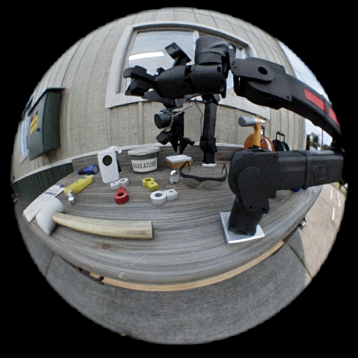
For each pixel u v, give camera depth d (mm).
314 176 56
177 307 339
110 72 368
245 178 107
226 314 204
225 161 671
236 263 109
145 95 203
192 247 149
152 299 395
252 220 127
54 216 109
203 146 518
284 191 274
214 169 514
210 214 224
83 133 512
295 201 205
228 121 643
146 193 313
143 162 442
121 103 493
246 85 80
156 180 401
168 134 374
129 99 493
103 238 146
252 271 527
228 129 666
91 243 126
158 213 231
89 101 440
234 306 258
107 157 345
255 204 109
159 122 340
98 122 526
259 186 100
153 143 646
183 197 293
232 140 703
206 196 294
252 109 594
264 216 190
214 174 451
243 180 109
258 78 58
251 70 56
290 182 85
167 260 126
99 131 552
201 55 77
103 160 337
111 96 457
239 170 117
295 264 301
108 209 230
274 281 303
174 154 635
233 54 60
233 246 139
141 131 592
